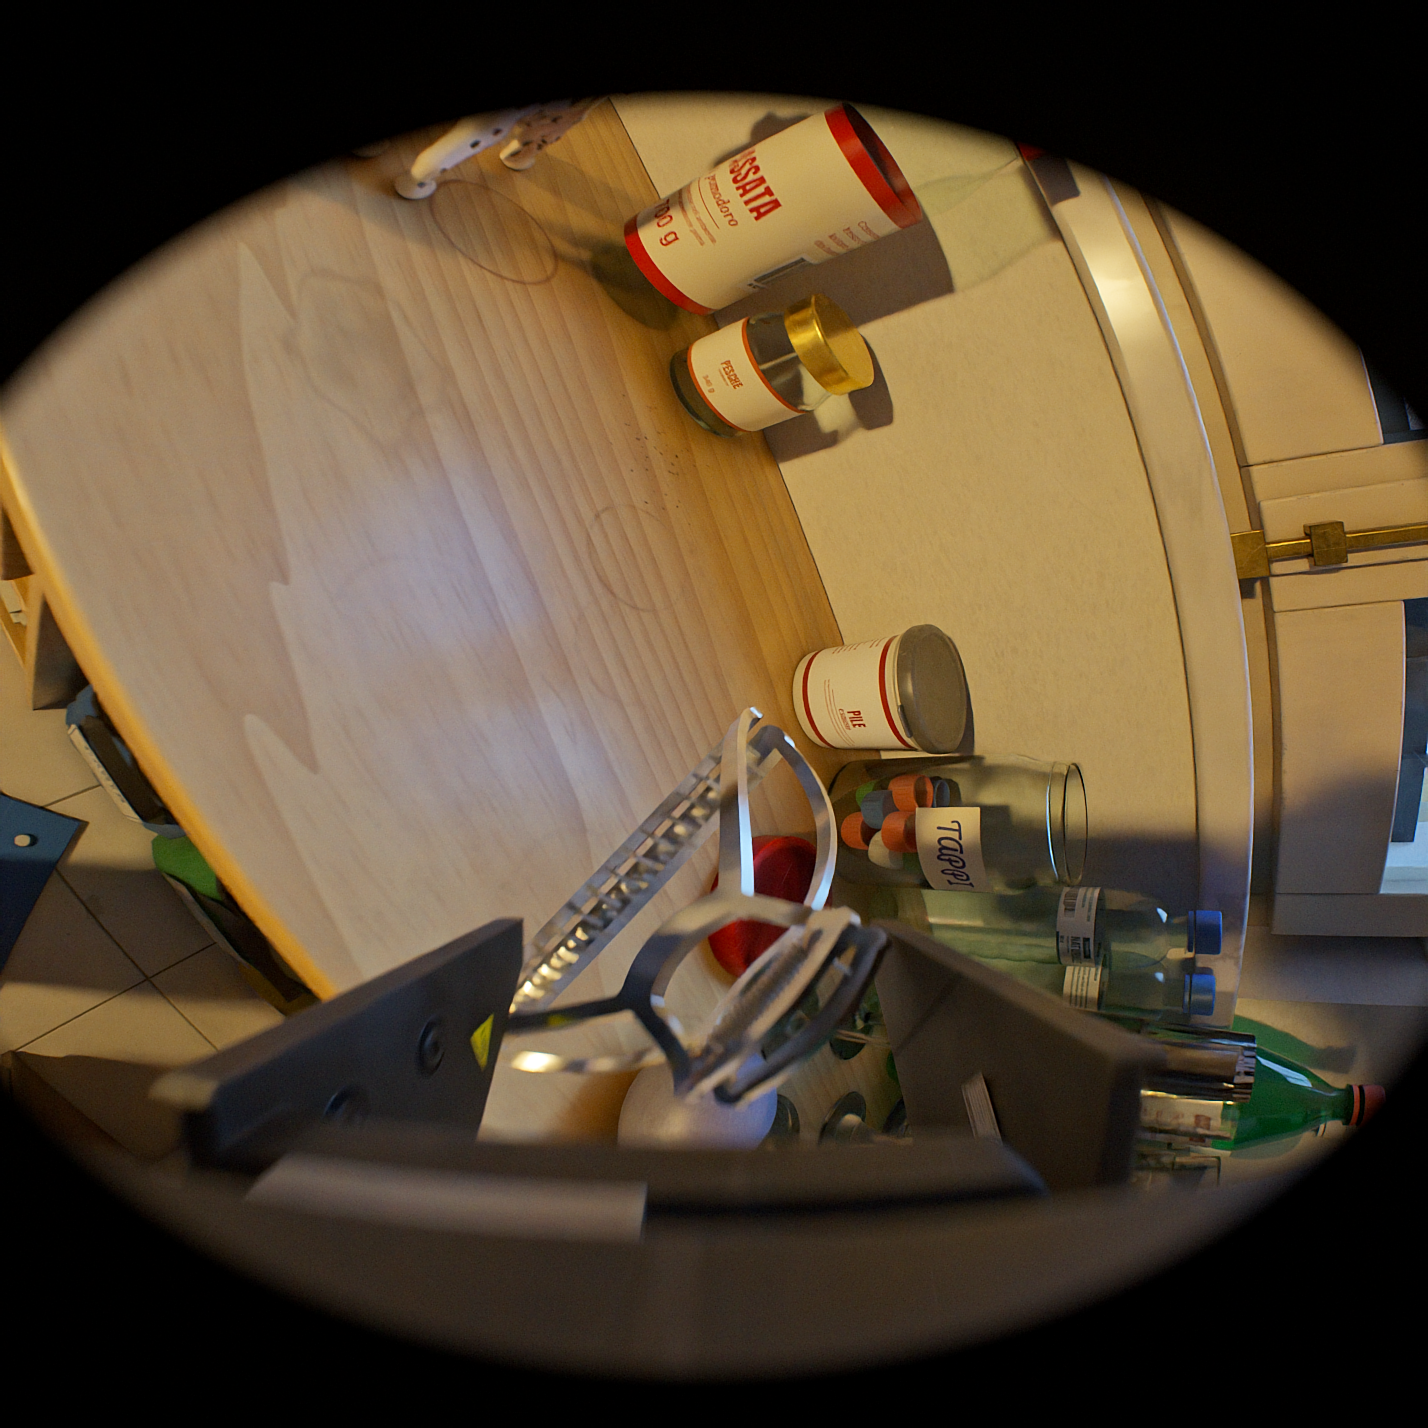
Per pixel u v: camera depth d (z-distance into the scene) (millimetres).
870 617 421
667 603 301
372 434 192
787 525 395
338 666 183
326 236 173
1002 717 407
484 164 224
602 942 135
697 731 309
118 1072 648
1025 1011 55
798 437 381
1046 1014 53
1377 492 260
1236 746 305
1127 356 243
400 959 188
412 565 203
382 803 190
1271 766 407
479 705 220
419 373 205
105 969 667
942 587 385
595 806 257
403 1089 60
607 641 269
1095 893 357
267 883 161
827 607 425
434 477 210
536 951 127
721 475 345
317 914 171
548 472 250
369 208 184
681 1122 215
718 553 336
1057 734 393
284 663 170
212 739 154
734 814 107
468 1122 77
